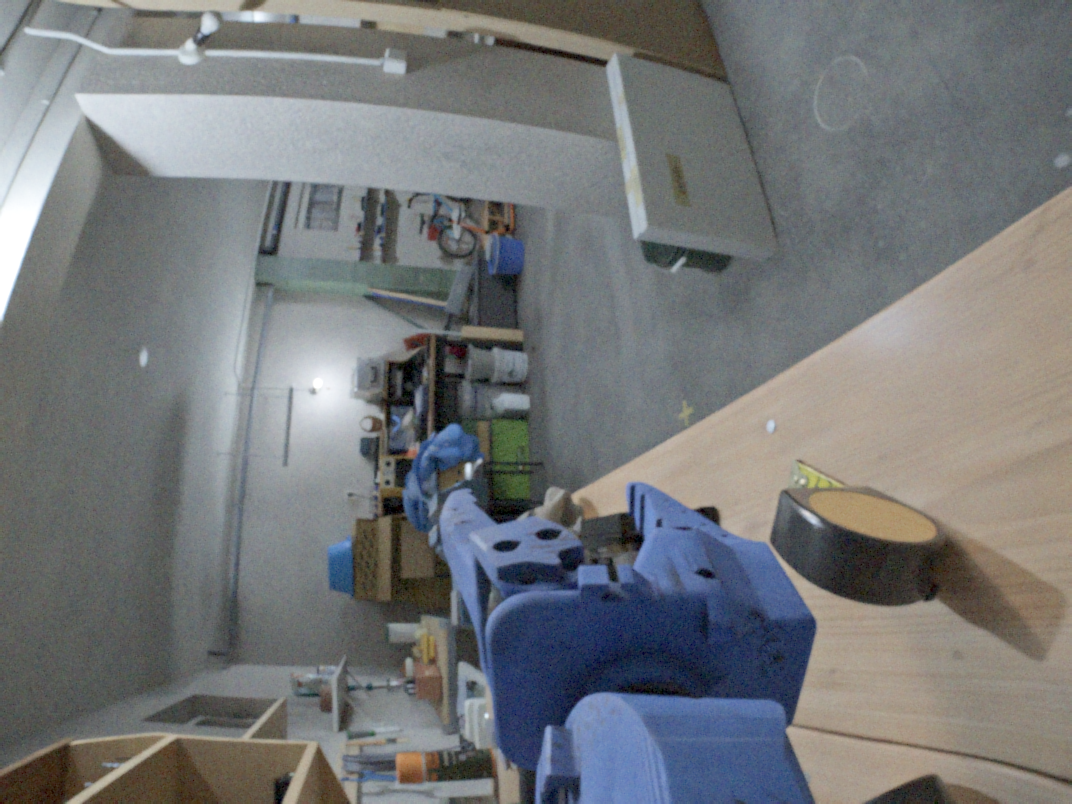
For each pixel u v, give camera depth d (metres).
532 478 4.256
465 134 1.690
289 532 4.461
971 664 0.195
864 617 0.260
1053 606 0.165
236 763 0.947
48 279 1.326
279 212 5.121
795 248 1.592
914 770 0.211
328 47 1.581
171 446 3.007
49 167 1.277
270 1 1.513
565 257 3.747
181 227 2.887
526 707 0.107
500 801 0.990
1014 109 0.878
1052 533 0.169
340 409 4.914
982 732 0.183
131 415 2.418
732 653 0.102
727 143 1.774
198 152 1.620
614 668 0.101
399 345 5.258
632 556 0.126
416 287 5.255
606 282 3.036
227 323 4.118
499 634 0.102
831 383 0.299
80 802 0.564
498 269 4.828
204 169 1.699
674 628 0.101
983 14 0.919
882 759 0.230
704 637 0.101
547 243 4.182
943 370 0.226
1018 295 0.188
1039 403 0.179
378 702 2.723
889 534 0.203
